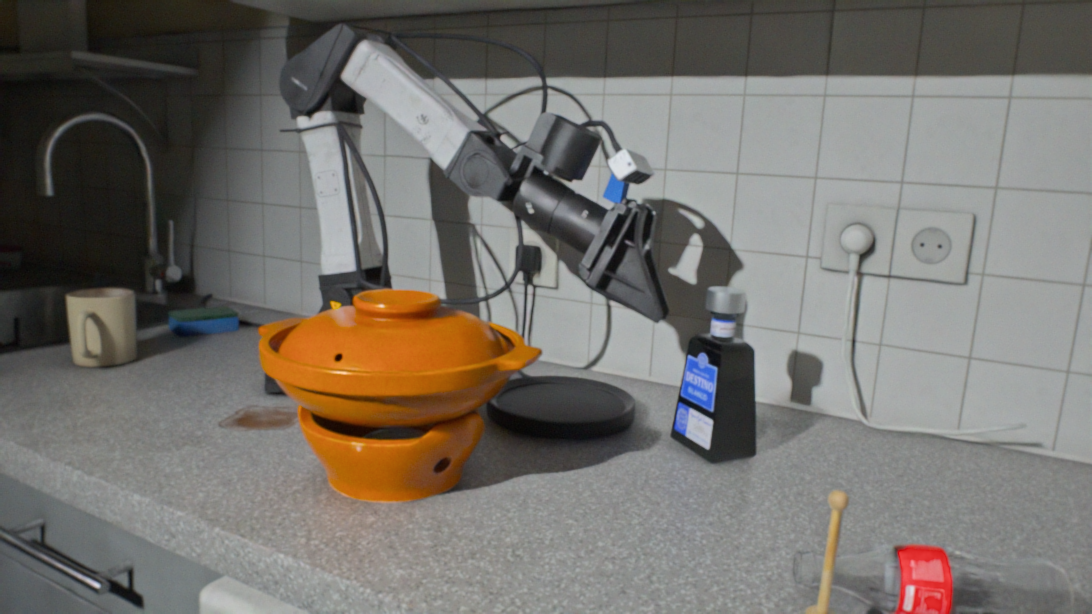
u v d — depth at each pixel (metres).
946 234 0.843
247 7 1.336
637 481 0.711
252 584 0.568
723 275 0.985
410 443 0.608
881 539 0.619
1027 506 0.697
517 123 1.099
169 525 0.610
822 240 0.919
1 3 1.715
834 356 0.932
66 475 0.678
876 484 0.732
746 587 0.536
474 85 1.124
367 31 1.205
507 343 0.718
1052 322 0.816
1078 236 0.793
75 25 1.375
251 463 0.704
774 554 0.586
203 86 1.410
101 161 1.599
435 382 0.573
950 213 0.840
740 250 0.969
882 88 0.863
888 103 0.862
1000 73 0.805
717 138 0.962
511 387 0.938
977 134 0.824
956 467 0.787
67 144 1.651
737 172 0.957
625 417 0.844
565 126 0.774
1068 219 0.795
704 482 0.717
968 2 0.809
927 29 0.832
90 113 1.306
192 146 1.449
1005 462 0.808
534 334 1.138
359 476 0.624
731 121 0.951
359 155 0.858
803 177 0.919
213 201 1.443
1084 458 0.818
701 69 0.959
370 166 1.243
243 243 1.419
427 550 0.565
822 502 0.685
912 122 0.853
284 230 1.361
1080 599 0.539
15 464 0.722
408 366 0.584
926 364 0.883
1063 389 0.820
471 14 1.108
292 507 0.621
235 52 1.356
